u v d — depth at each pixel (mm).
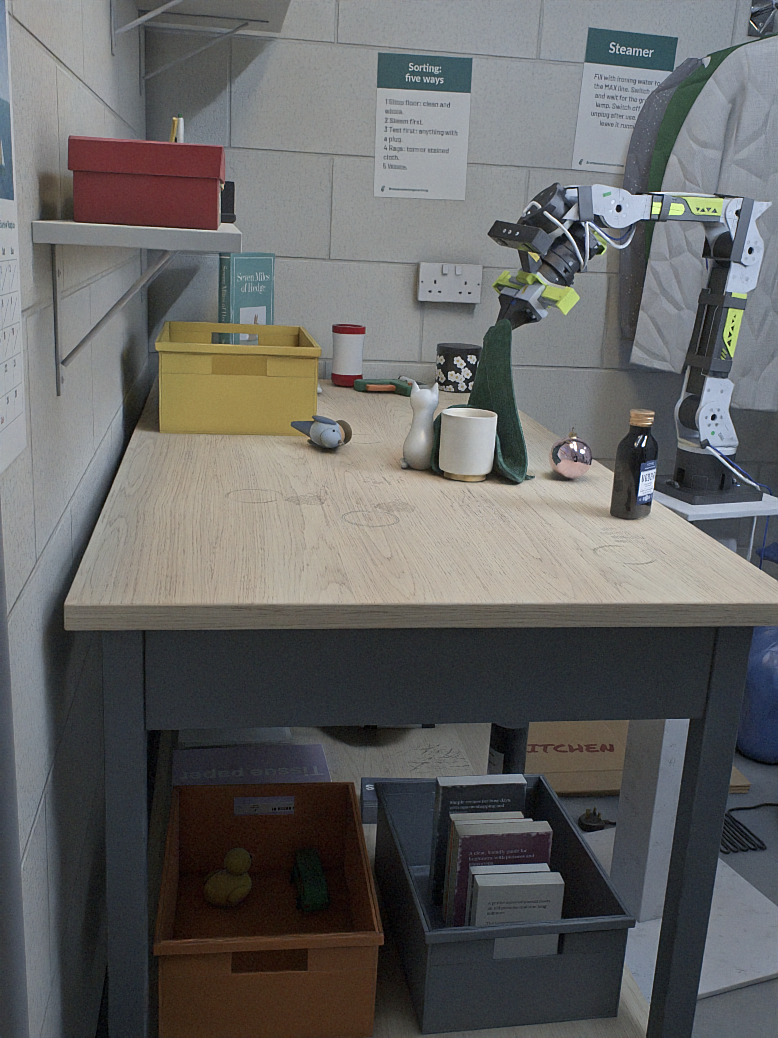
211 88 2268
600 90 2390
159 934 1246
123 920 1117
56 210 1054
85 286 1281
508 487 1517
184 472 1499
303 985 1275
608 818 2294
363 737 2062
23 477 888
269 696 1077
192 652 1051
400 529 1279
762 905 2005
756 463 2705
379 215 2393
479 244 2445
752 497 1732
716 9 2382
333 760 1968
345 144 2340
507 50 2338
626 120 2417
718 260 1681
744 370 2227
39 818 989
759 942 1899
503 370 1553
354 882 1494
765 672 2487
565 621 1065
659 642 1128
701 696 1154
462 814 1496
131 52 1904
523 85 2363
